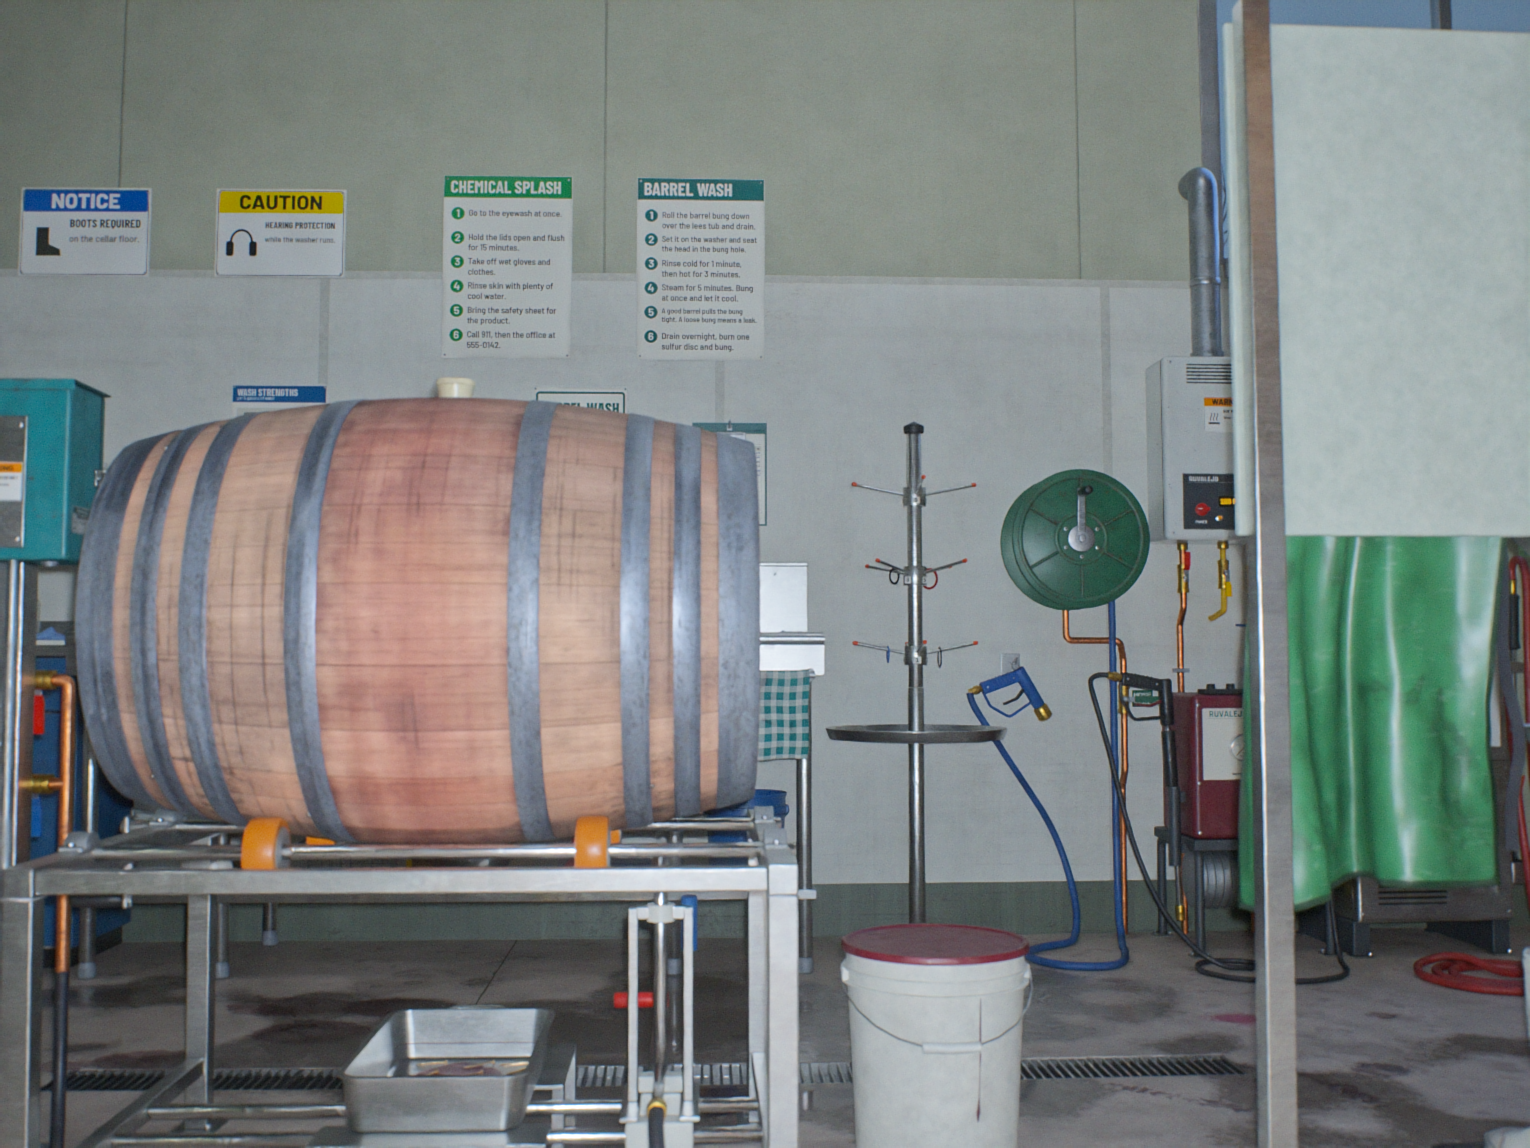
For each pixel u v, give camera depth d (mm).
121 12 4556
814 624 4541
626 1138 2193
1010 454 4609
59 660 3973
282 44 4576
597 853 2092
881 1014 2319
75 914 3968
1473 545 2057
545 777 2069
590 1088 2863
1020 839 4530
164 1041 3205
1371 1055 3074
